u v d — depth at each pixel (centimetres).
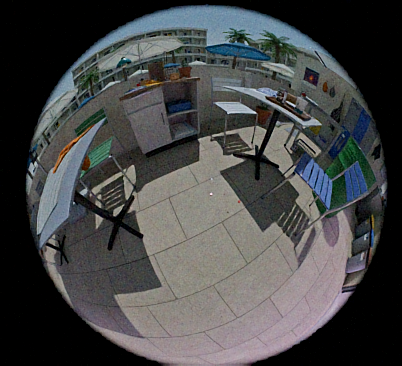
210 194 97.2
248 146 135.5
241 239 77.2
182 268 65.3
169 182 103.9
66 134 44.8
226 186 102.3
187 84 90.7
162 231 79.6
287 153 134.5
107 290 40.7
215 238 78.1
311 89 111.4
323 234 69.7
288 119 225.9
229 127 160.8
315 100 122.7
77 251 51.1
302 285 46.2
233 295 53.4
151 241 74.6
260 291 52.8
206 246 74.8
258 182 105.2
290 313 30.4
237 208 90.9
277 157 127.5
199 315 43.5
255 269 63.8
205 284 59.2
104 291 38.5
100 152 68.2
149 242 74.0
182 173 109.7
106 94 56.8
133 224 80.6
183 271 64.1
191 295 53.8
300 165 60.3
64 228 58.4
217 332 31.9
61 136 38.5
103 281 45.0
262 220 84.8
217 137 143.7
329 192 48.5
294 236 74.6
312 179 54.1
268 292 51.0
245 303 48.3
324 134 151.3
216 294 54.5
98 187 99.4
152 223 82.5
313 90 108.0
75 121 47.1
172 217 86.1
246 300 49.8
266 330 24.7
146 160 120.5
